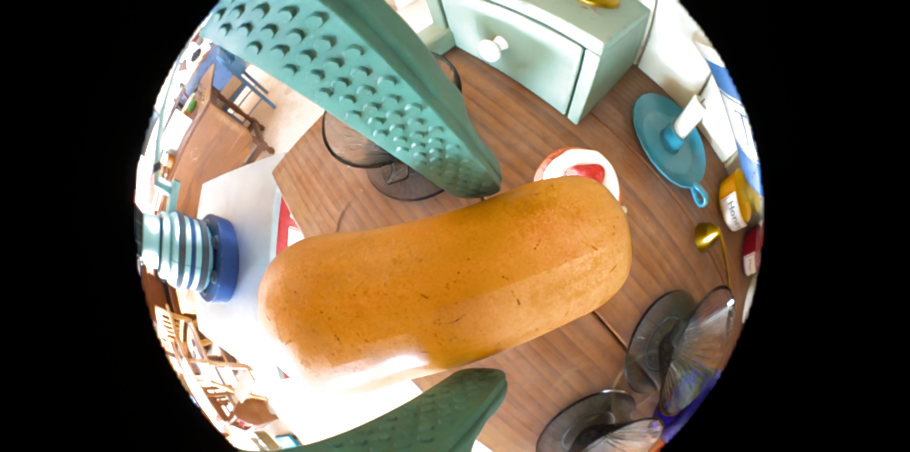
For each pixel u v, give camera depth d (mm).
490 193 92
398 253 69
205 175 1032
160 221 204
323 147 305
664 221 211
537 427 189
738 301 143
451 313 63
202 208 438
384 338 62
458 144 59
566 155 180
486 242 68
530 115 264
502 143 262
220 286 320
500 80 280
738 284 152
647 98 227
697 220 199
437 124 51
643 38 199
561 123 255
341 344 59
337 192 285
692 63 147
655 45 190
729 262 170
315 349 58
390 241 73
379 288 65
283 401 1101
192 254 265
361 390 66
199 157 922
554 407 192
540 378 204
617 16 142
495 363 216
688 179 202
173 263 217
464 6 213
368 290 64
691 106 148
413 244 71
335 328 60
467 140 61
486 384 64
